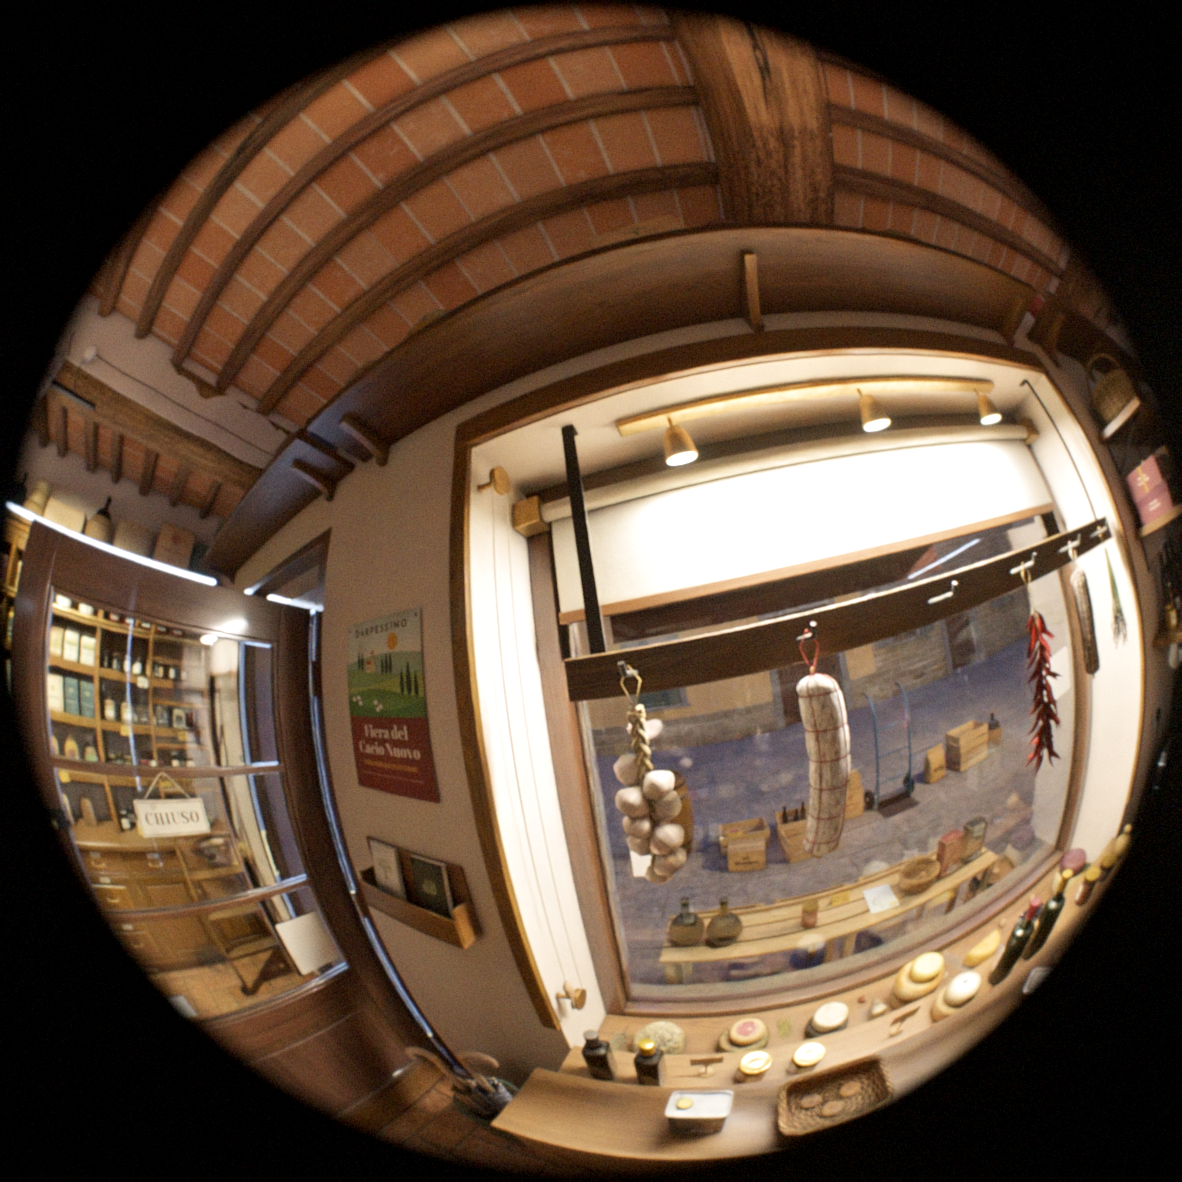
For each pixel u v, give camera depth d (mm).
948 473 571
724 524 754
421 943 499
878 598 427
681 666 508
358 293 719
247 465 929
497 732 611
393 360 584
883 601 423
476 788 533
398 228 537
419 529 730
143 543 774
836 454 676
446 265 746
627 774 443
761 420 743
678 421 714
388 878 528
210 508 1331
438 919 434
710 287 520
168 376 398
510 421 686
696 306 573
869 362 504
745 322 593
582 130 325
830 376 571
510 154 384
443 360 633
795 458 700
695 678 497
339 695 722
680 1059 231
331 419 682
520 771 644
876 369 520
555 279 490
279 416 1070
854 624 434
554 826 699
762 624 483
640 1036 359
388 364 590
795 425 759
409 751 607
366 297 716
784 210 402
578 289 521
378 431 790
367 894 495
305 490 915
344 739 689
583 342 663
